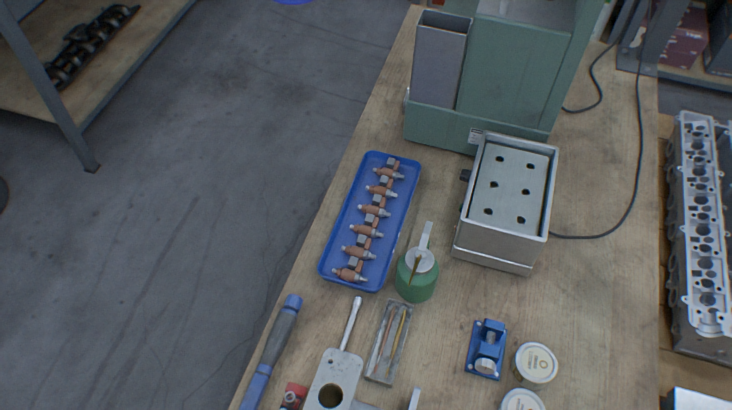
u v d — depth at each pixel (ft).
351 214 3.627
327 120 8.184
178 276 6.559
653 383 3.022
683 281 3.854
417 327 3.179
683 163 4.437
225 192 7.326
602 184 3.857
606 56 4.702
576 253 3.512
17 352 5.946
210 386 5.797
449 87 3.511
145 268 6.611
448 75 3.439
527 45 3.099
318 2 9.941
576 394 2.976
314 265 3.403
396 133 4.098
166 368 5.896
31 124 7.963
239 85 8.578
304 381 2.975
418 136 3.930
